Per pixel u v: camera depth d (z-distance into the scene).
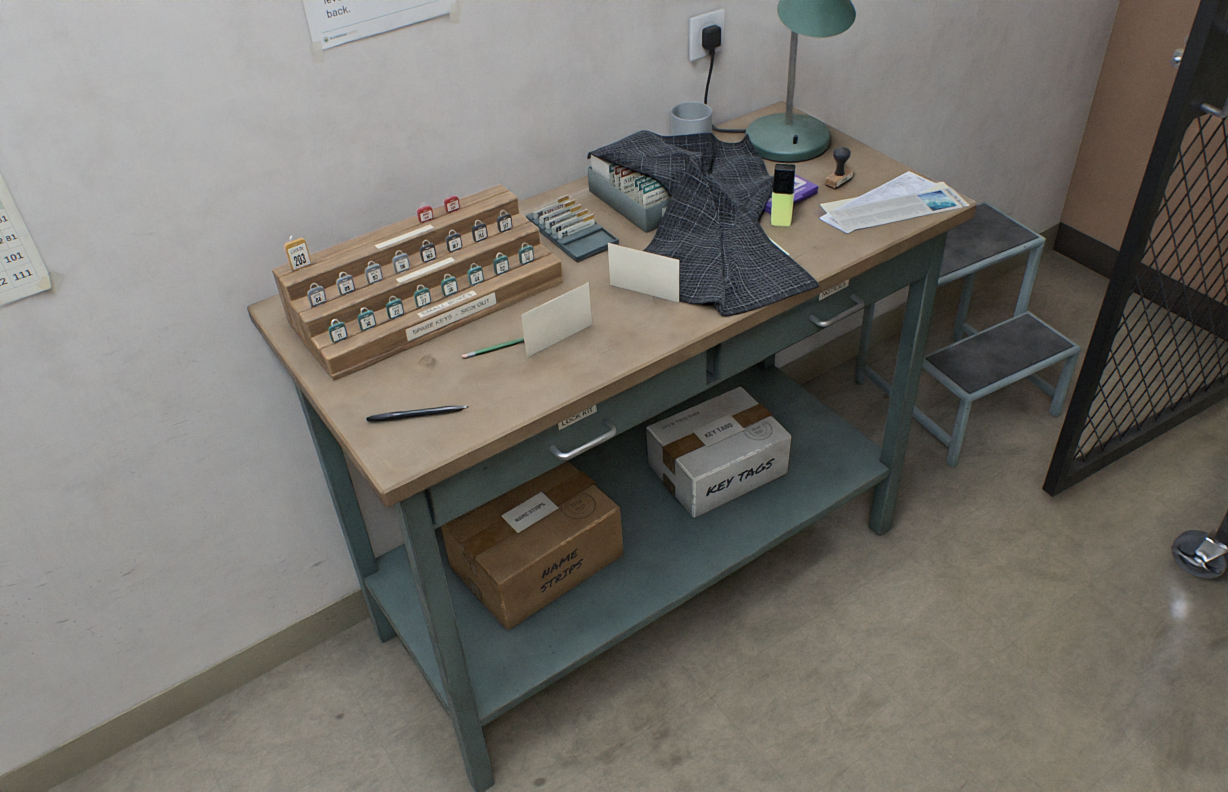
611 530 2.107
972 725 2.109
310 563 2.181
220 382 1.825
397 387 1.576
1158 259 3.061
